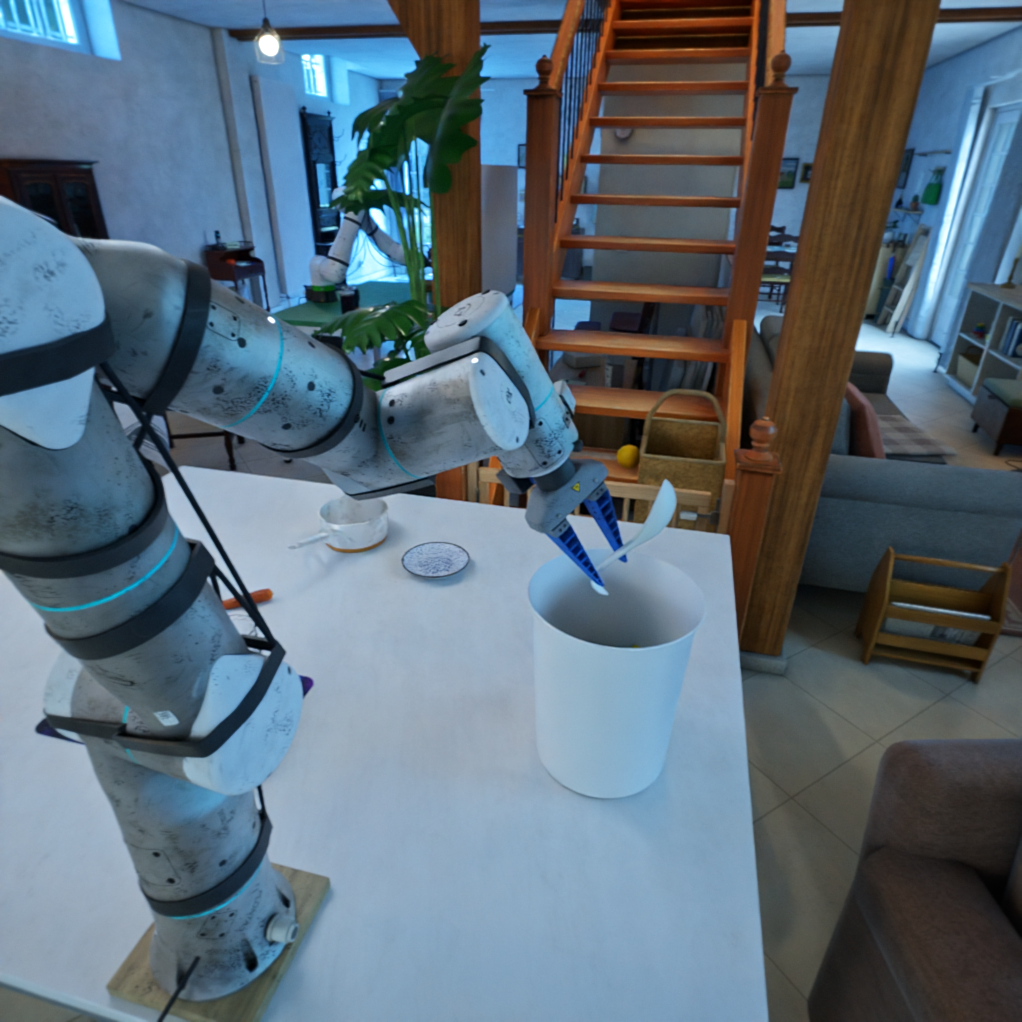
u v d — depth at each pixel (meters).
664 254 4.587
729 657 1.274
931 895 0.939
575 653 0.860
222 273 6.599
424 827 0.935
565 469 0.788
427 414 0.623
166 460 0.487
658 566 1.019
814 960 1.468
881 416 3.375
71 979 0.754
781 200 9.251
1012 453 4.204
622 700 0.878
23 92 4.645
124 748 0.568
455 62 2.499
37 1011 1.357
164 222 6.041
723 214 4.397
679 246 3.005
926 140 7.661
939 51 6.876
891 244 7.675
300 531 1.690
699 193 4.377
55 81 4.865
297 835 0.920
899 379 5.707
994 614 2.206
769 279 7.862
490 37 6.548
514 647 1.291
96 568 0.416
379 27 6.077
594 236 3.257
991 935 0.883
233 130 6.678
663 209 4.467
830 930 1.527
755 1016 0.731
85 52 5.362
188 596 0.480
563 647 0.869
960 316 5.728
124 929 0.804
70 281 0.337
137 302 0.434
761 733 2.062
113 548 0.416
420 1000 0.740
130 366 0.446
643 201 3.188
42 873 0.866
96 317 0.354
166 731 0.531
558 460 0.749
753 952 0.791
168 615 0.467
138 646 0.468
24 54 4.620
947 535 2.339
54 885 0.851
